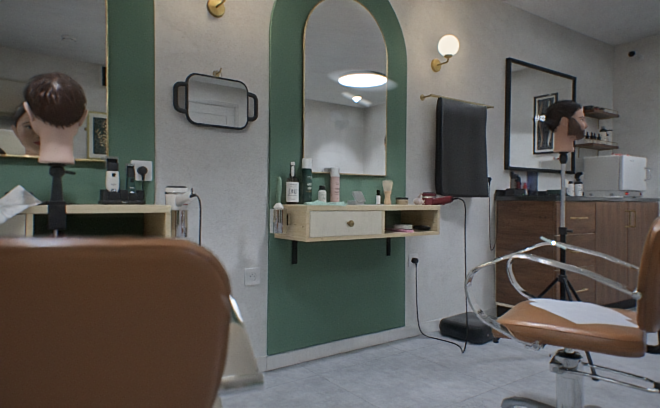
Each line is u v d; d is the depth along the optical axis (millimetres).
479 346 2799
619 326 1522
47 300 482
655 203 4003
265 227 2367
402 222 2888
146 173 2003
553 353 2698
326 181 2565
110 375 522
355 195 2434
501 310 3458
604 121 4482
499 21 3512
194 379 577
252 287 2326
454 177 3079
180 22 2115
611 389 2217
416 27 3000
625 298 3691
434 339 2923
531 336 1532
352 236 2298
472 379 2285
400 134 2897
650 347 1560
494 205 3496
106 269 503
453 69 3214
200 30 2169
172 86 2094
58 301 486
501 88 3536
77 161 1860
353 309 2681
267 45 2371
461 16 3258
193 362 573
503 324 1595
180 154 2114
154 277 530
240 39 2285
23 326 477
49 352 490
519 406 2000
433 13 3092
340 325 2627
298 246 2460
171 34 2092
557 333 1496
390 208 2442
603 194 3980
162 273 534
